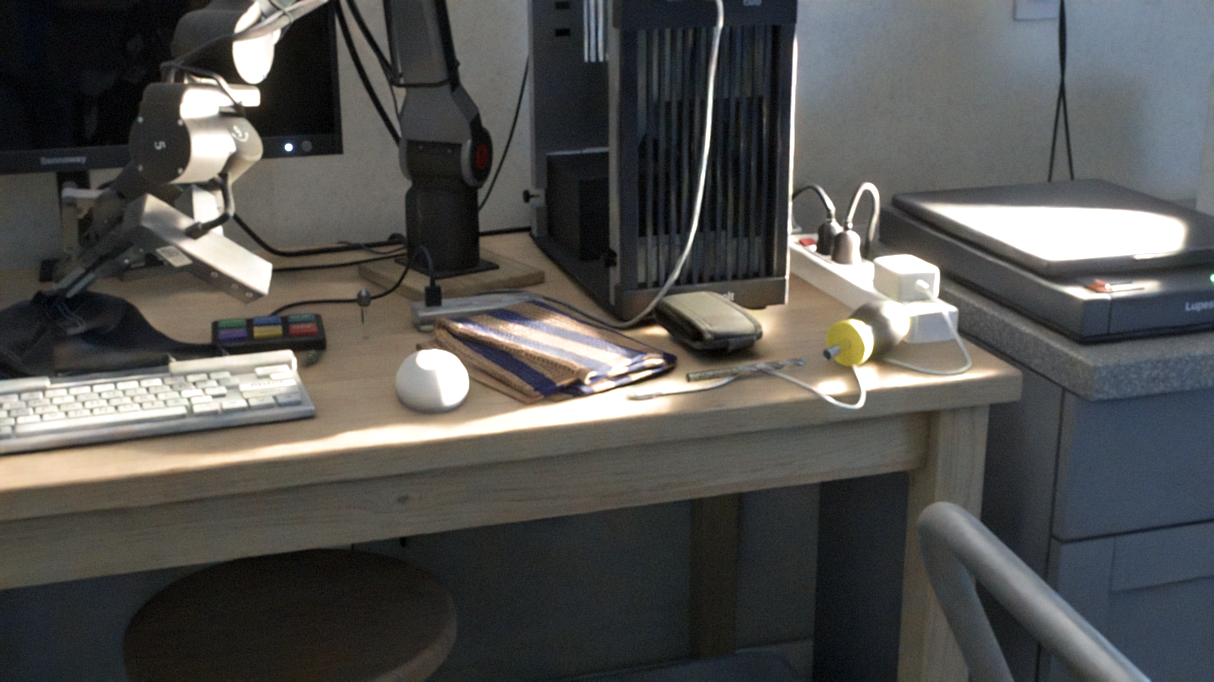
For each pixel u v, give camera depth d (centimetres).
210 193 124.7
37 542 118.1
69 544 118.9
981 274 157.9
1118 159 215.1
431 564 202.1
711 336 137.2
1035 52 206.3
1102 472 145.0
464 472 127.0
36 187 173.6
